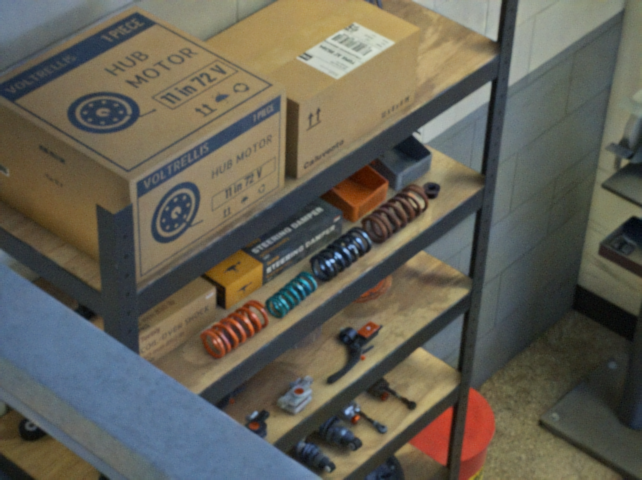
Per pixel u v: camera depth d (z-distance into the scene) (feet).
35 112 8.669
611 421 15.641
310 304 10.163
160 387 5.020
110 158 8.405
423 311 11.465
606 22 14.554
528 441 15.552
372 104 9.652
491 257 14.971
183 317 9.753
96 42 9.162
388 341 11.234
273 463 4.810
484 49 10.444
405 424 11.897
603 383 16.009
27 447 10.419
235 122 8.721
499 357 16.112
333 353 11.131
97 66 8.994
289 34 9.577
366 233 10.422
